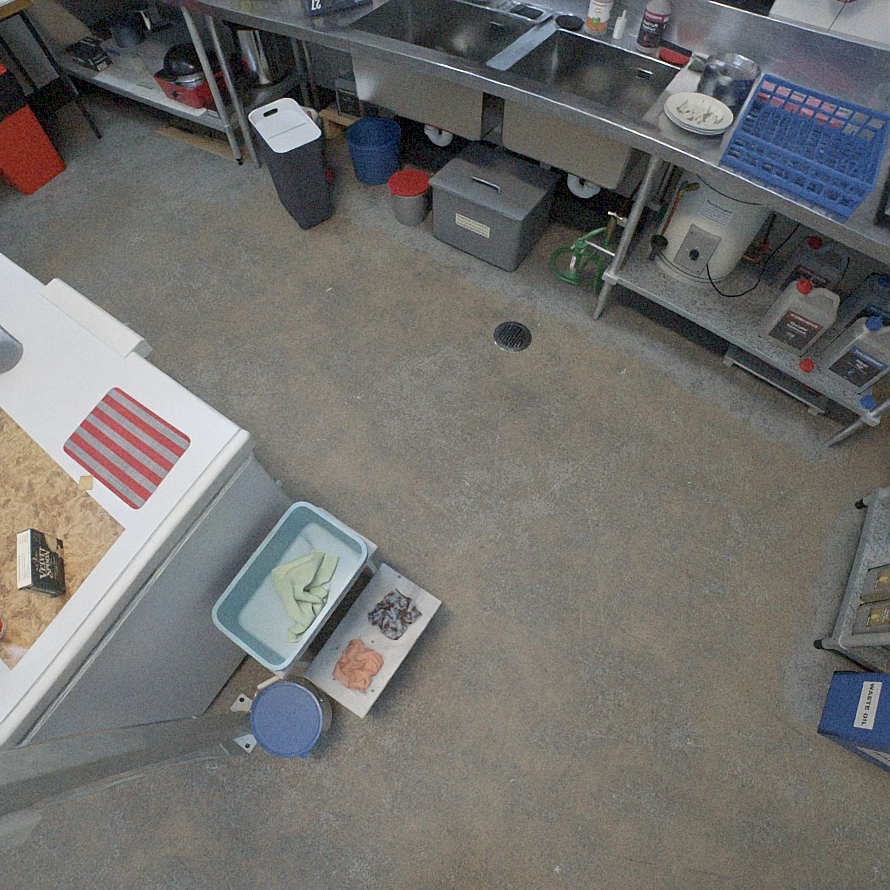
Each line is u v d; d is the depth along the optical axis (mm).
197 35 2028
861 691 1377
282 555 1255
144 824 1377
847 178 1159
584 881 1311
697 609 1655
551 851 1350
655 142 1353
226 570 1178
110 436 981
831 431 1936
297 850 1356
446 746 1493
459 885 1314
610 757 1464
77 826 1371
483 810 1407
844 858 1314
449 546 1771
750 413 1976
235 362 2105
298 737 1315
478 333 2147
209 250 2395
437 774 1456
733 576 1699
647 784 1423
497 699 1553
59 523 902
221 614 1114
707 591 1680
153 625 1000
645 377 2051
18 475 946
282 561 1252
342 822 1394
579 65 1733
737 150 1333
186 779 1438
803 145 1349
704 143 1356
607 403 2001
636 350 2107
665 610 1658
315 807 1412
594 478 1869
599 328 2156
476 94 1646
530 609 1675
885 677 1322
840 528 1758
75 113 3037
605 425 1960
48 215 2582
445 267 2307
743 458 1892
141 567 870
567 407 1995
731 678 1550
